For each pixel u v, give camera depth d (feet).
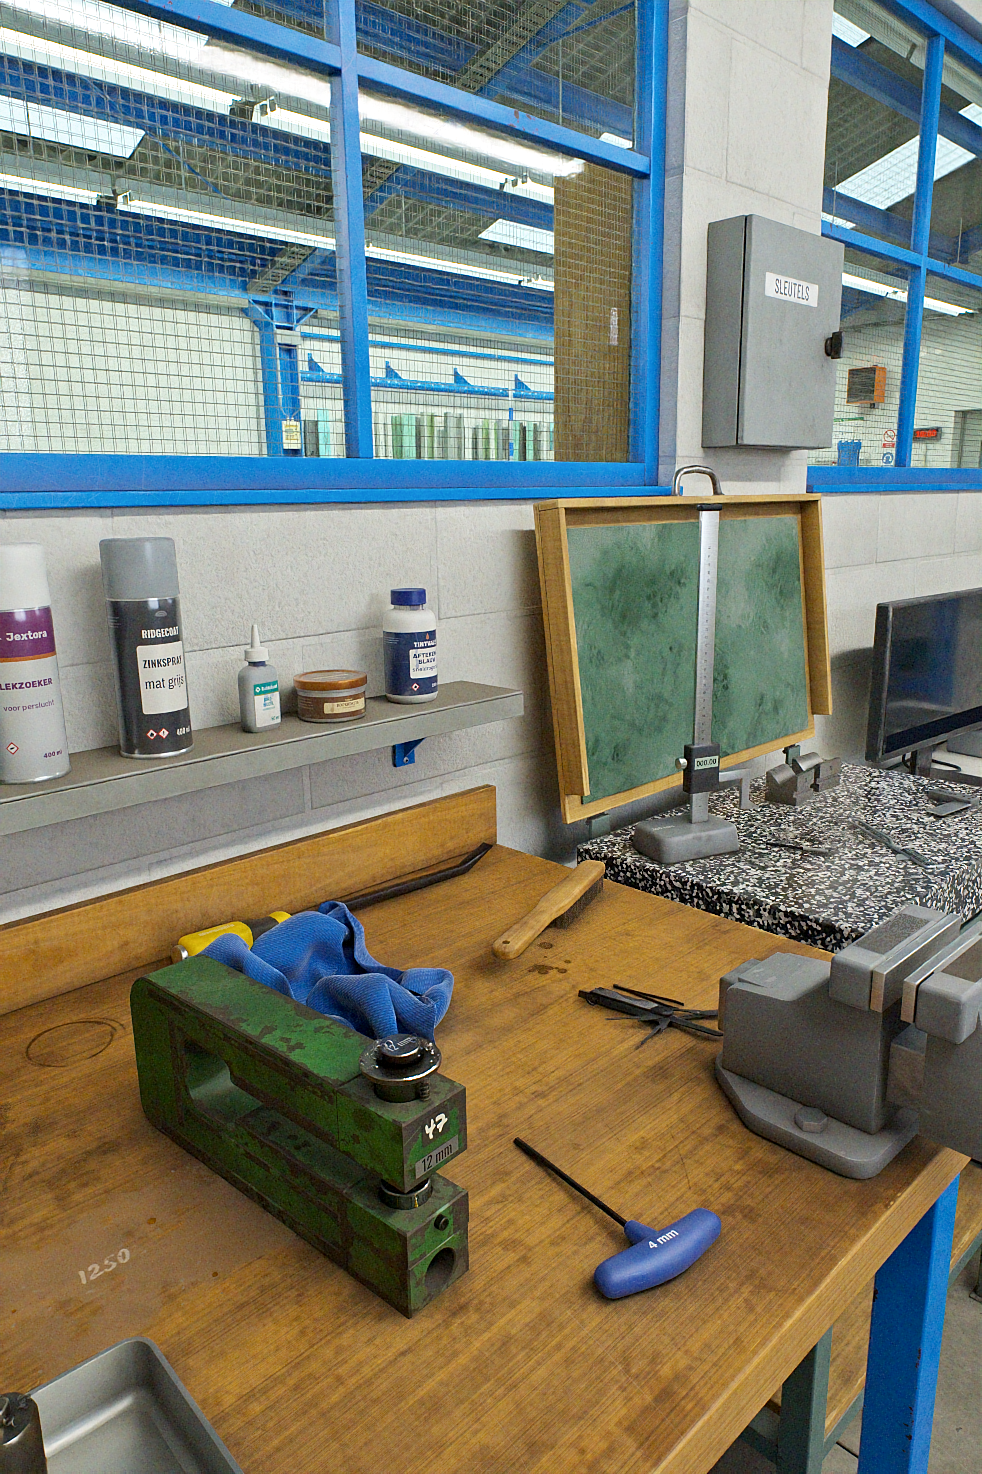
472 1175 2.237
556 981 3.124
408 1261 1.816
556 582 4.085
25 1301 1.906
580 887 3.565
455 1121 1.859
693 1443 1.623
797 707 5.565
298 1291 1.918
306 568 3.559
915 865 4.033
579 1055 2.709
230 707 3.432
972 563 7.852
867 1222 2.072
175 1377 1.600
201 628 3.308
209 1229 2.086
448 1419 1.646
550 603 4.130
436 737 4.132
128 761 2.946
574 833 4.875
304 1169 1.995
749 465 5.444
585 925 3.527
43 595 2.688
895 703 6.143
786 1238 2.032
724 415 4.965
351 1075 1.904
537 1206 2.136
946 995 2.006
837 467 6.339
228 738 3.210
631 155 4.567
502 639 4.309
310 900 3.712
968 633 6.627
